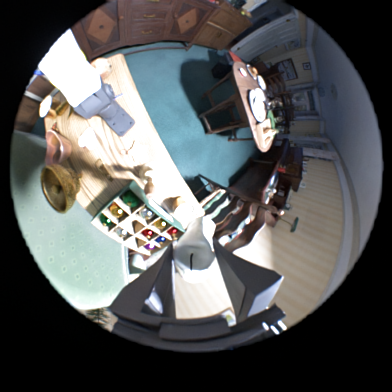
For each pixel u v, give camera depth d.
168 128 0.911
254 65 1.504
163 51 0.555
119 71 0.126
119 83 0.146
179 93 0.867
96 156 0.167
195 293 0.403
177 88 0.837
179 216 0.296
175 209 0.281
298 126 2.306
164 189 0.301
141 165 0.250
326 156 0.718
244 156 1.705
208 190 1.365
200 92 0.989
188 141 1.058
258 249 0.701
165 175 0.295
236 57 0.594
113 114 0.158
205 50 0.800
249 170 1.650
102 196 0.189
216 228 1.329
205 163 1.240
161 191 0.297
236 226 0.396
